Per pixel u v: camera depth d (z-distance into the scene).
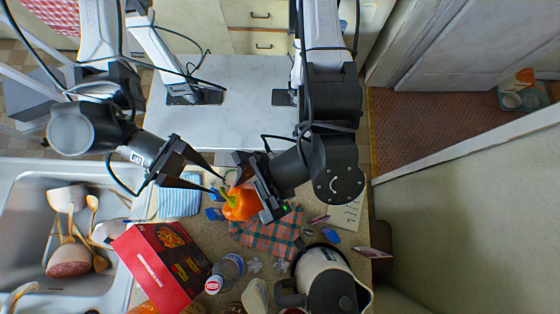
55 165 0.746
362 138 1.743
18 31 0.269
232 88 0.813
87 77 0.337
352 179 0.234
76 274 0.775
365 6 1.260
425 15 1.209
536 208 0.570
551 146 0.543
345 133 0.258
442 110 1.815
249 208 0.395
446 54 1.447
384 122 1.783
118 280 0.653
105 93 0.336
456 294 0.818
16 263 0.743
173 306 0.449
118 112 0.328
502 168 0.663
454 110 1.816
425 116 1.800
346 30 1.427
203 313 0.587
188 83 0.639
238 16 1.461
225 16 1.465
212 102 0.786
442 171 0.918
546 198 0.549
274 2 1.354
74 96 1.585
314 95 0.260
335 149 0.224
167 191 0.714
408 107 1.821
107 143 0.301
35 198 0.792
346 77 0.265
